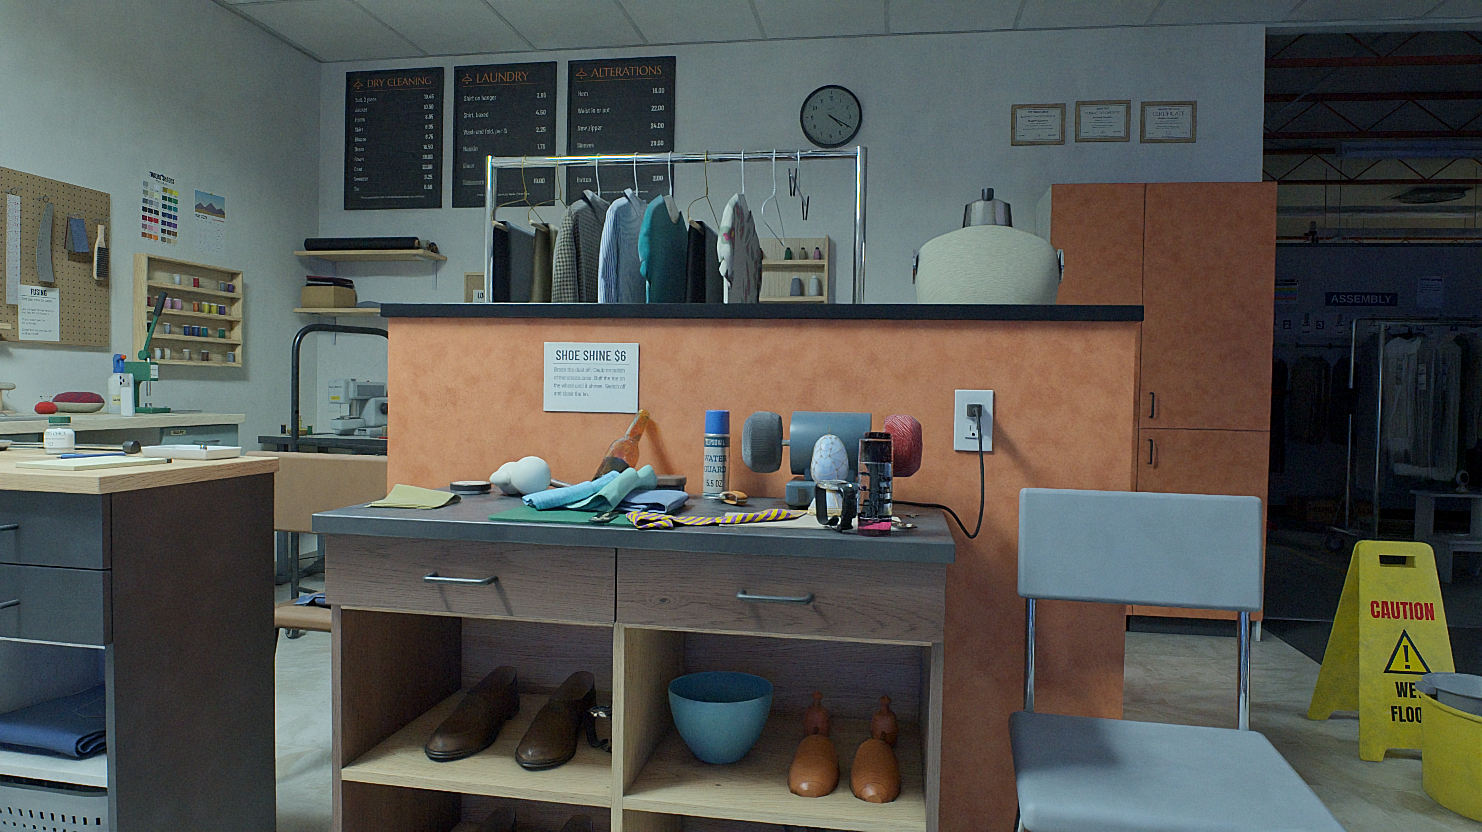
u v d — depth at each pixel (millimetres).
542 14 4372
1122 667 1728
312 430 4654
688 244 2157
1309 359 7725
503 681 1827
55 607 1535
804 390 1813
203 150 4211
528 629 1907
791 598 1319
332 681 1507
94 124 3618
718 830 1852
